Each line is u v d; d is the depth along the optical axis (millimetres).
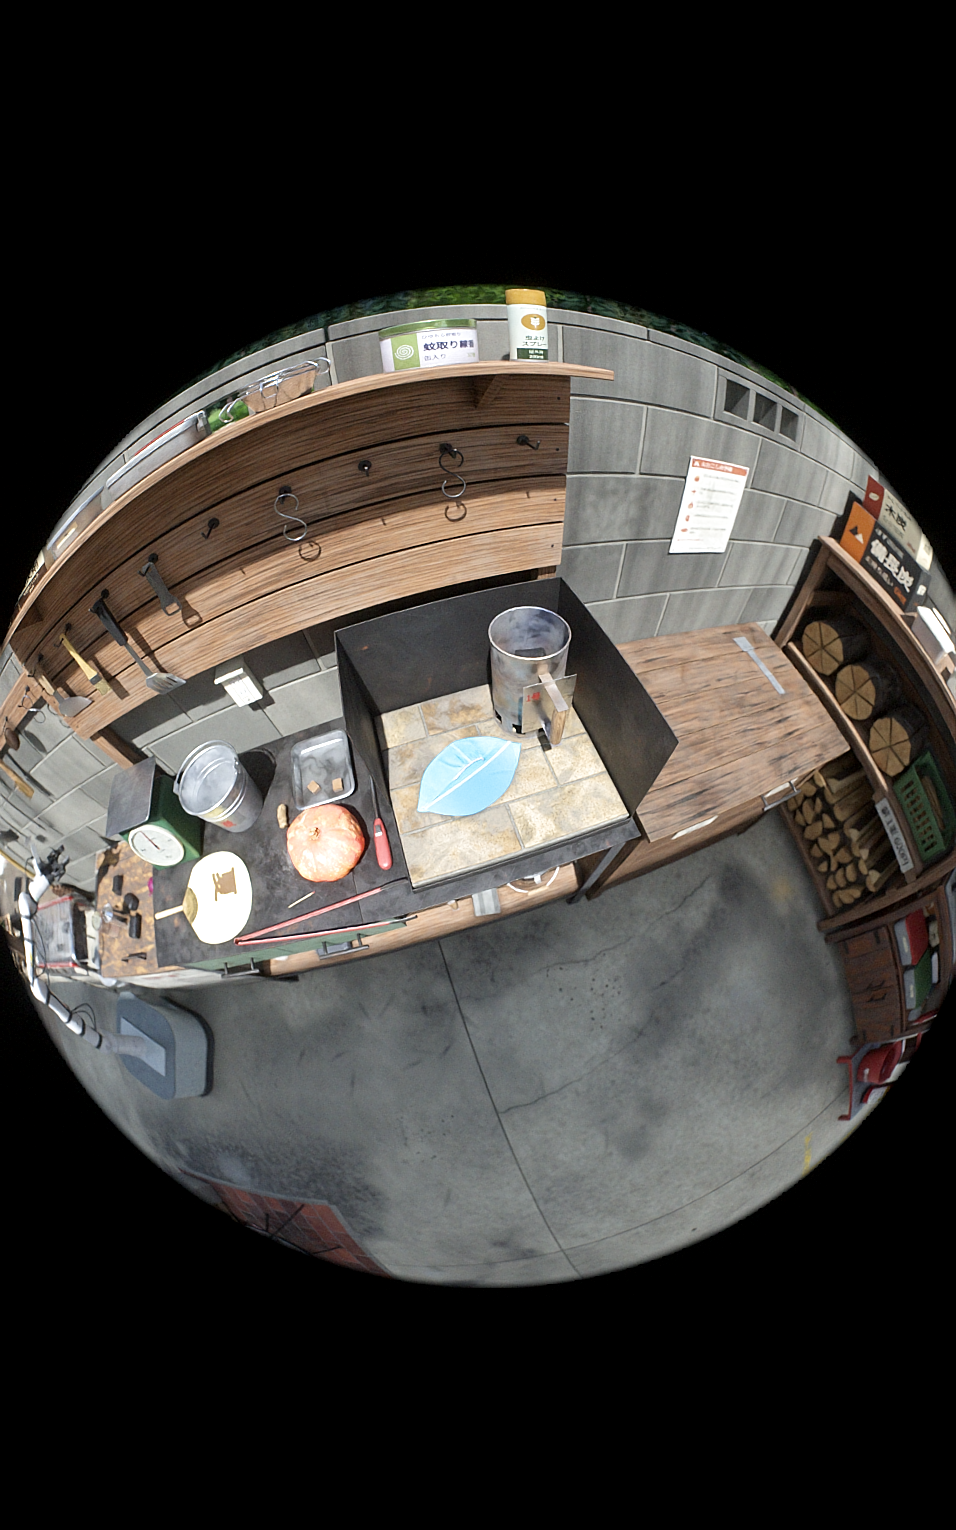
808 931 1435
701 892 1584
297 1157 1069
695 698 1072
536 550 748
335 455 506
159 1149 853
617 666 728
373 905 847
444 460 526
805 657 1244
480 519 652
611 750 879
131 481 257
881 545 642
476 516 644
